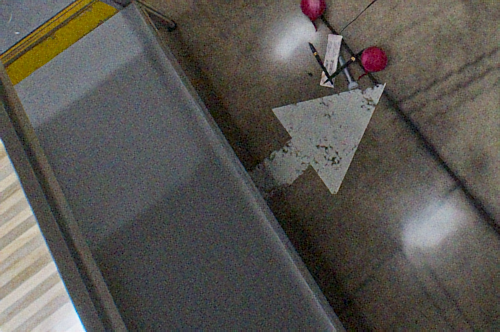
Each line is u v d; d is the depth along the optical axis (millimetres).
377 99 1138
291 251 860
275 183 1102
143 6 1092
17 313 351
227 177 894
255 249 848
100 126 955
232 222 867
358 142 1111
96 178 922
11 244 367
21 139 441
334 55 1155
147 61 990
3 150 393
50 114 976
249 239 854
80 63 1006
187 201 888
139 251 869
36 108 984
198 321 820
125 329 389
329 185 1087
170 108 951
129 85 977
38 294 353
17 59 1283
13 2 1341
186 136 929
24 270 360
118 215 894
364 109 1134
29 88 1000
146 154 926
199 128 931
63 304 349
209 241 861
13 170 387
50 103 984
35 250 364
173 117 944
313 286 839
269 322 807
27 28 1308
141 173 915
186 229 872
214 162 906
